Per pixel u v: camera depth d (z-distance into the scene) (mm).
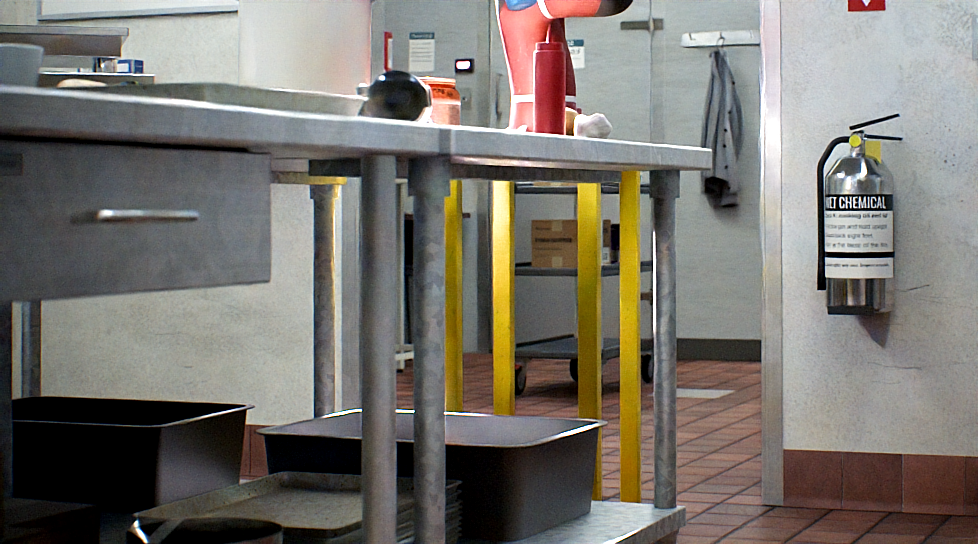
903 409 4655
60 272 1569
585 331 3551
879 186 4526
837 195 4540
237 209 1843
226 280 1821
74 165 1590
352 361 5190
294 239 5267
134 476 3167
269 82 3153
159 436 3171
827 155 4625
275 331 5281
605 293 9381
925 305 4643
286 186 5281
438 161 2347
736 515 4611
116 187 1649
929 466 4623
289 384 5261
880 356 4679
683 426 6468
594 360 3546
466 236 9660
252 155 1871
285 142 1892
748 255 9133
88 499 3197
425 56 9769
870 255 4511
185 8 5396
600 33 9431
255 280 1873
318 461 3044
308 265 5249
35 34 2909
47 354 5553
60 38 2922
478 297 9622
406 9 9815
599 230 3576
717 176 9001
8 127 1474
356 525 2515
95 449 3188
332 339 3490
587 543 2914
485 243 9617
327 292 3484
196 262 1771
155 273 1705
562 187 7435
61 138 1593
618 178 3307
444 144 2286
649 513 3196
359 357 5186
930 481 4621
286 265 5274
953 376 4614
